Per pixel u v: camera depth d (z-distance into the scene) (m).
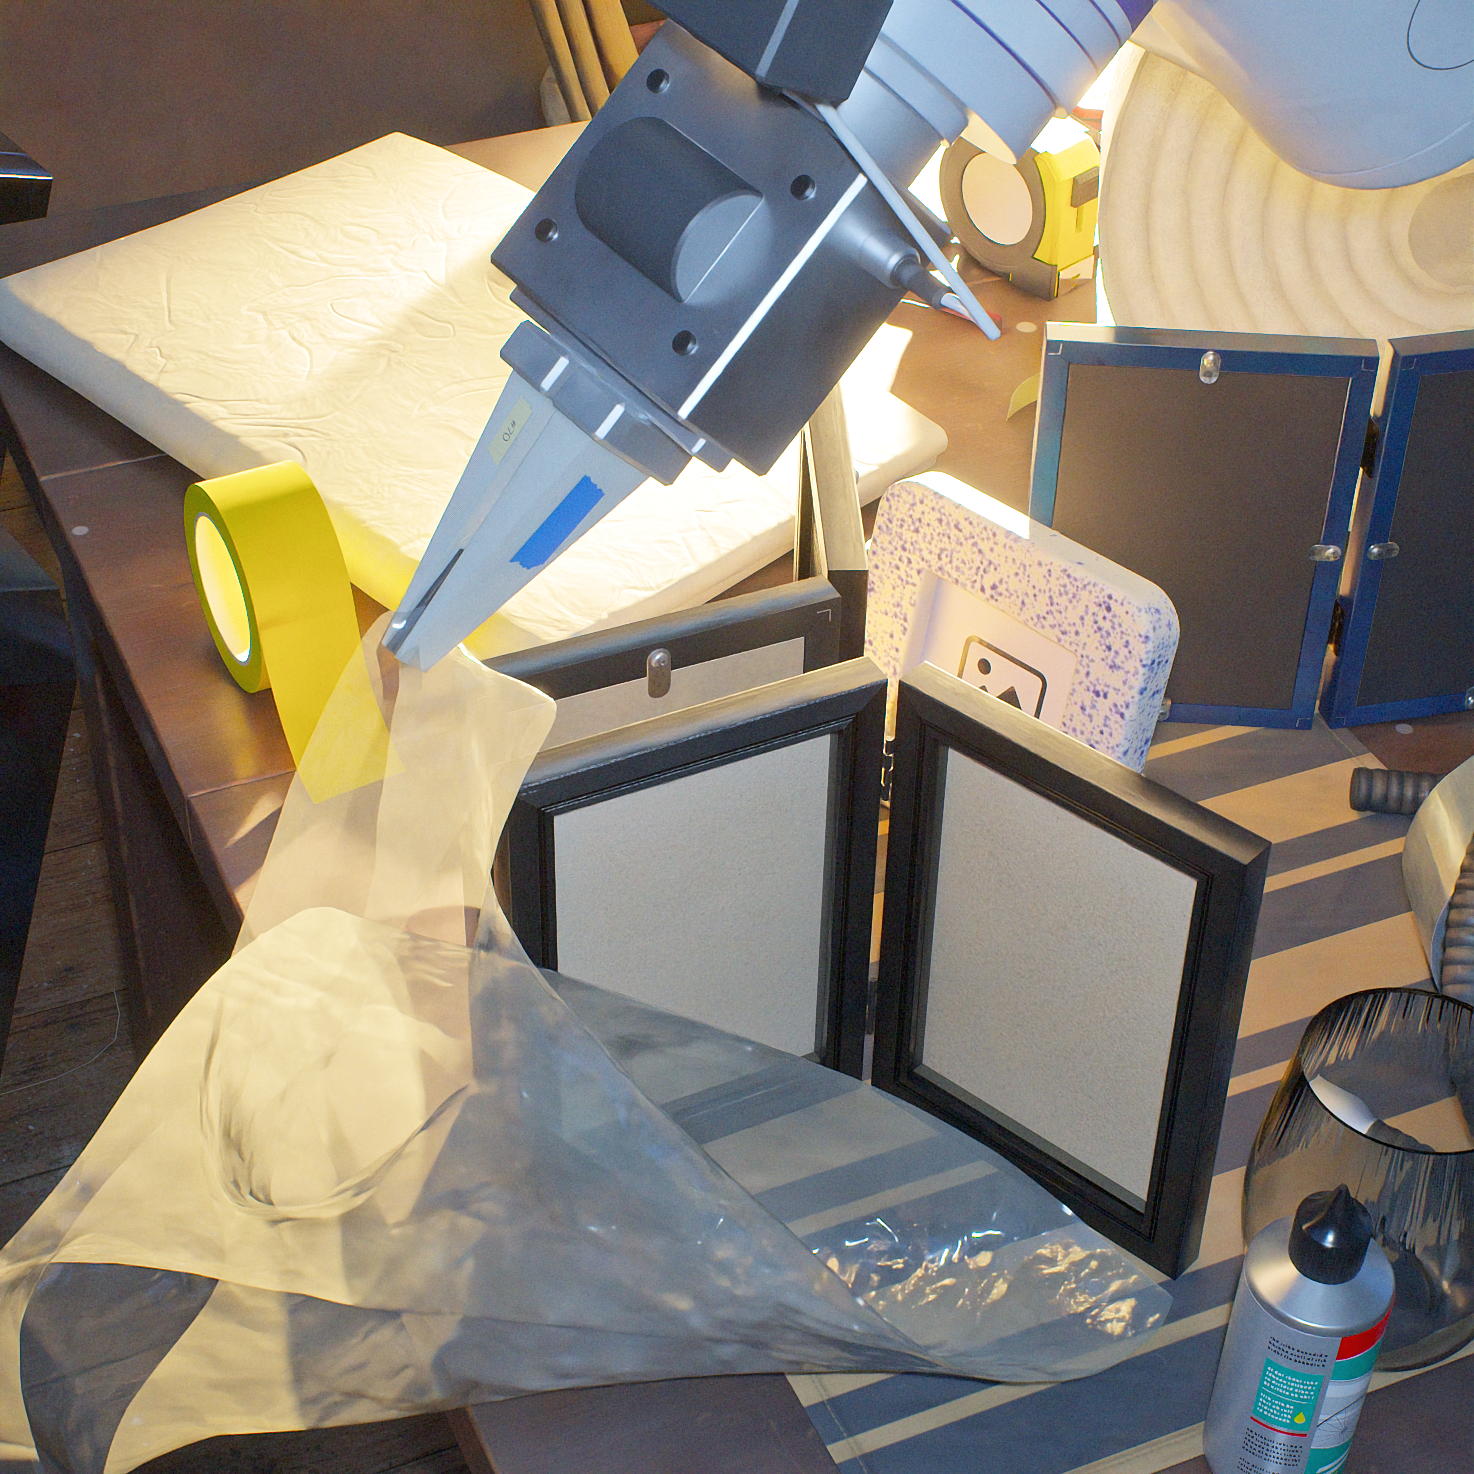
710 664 0.904
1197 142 1.157
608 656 0.884
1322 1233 0.792
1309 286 1.177
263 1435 1.766
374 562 1.194
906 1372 0.892
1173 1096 0.882
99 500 1.267
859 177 0.670
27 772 1.609
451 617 0.722
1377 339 1.182
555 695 0.884
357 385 1.294
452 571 0.719
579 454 0.702
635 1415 0.878
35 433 1.309
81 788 2.254
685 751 0.855
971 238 1.442
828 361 0.700
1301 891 1.075
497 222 1.419
